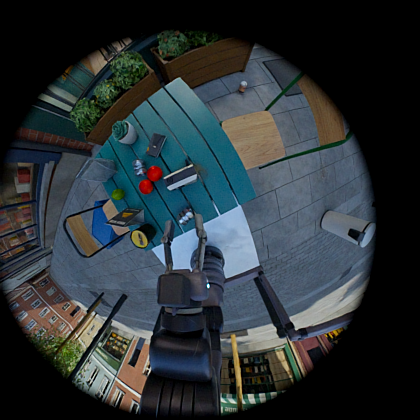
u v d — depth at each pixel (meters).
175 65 0.324
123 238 1.458
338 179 0.530
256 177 0.857
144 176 0.366
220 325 0.206
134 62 0.234
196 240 0.536
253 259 0.518
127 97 0.465
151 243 0.477
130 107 0.575
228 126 0.425
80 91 0.522
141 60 0.255
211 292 0.312
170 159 0.329
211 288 0.324
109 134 0.742
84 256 0.542
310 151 0.248
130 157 0.345
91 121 0.491
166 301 0.062
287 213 0.899
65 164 0.853
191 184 0.350
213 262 0.430
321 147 0.189
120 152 0.341
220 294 0.309
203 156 0.307
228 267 0.567
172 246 0.577
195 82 0.521
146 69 0.312
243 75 0.429
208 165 0.316
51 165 0.666
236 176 0.311
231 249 0.520
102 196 1.258
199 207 0.375
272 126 0.358
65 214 1.656
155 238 0.462
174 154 0.320
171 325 0.060
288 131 0.577
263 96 0.492
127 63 0.230
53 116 0.310
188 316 0.066
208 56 0.274
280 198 0.866
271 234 1.030
